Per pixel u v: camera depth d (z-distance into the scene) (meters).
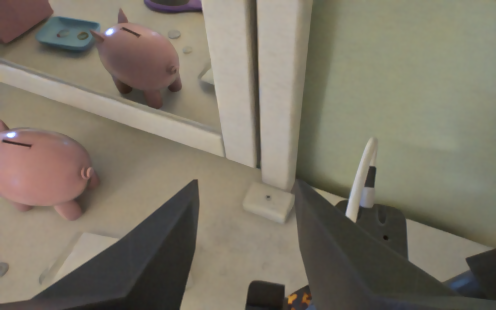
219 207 0.514
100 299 0.066
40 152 0.448
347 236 0.091
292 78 0.350
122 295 0.072
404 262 0.081
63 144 0.464
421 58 0.346
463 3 0.301
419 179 0.463
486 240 0.498
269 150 0.449
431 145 0.416
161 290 0.091
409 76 0.364
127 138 0.593
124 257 0.083
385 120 0.415
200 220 0.504
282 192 0.497
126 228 0.502
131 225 0.504
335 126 0.452
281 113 0.391
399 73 0.366
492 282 0.101
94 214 0.517
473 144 0.393
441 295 0.072
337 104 0.425
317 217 0.099
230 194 0.525
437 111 0.381
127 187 0.540
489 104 0.354
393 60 0.358
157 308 0.089
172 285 0.099
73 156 0.464
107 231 0.501
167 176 0.548
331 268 0.091
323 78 0.406
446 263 0.458
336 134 0.462
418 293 0.072
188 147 0.577
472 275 0.109
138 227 0.095
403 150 0.437
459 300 0.064
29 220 0.516
